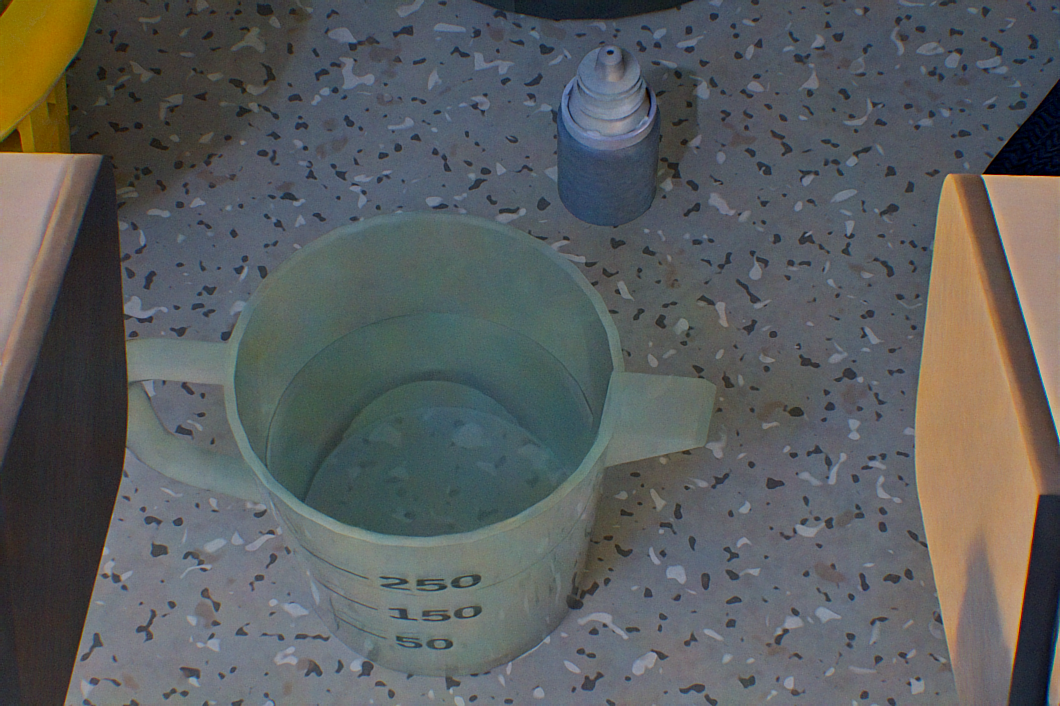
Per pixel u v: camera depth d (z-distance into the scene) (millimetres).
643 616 605
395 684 599
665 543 612
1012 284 147
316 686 599
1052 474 131
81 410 153
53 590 145
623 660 601
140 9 675
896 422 625
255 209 650
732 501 617
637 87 603
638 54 668
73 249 149
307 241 646
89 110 662
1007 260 149
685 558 611
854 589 607
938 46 668
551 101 662
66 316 147
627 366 631
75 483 151
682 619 605
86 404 154
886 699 596
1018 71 665
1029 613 133
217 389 630
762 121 659
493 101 662
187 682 599
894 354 632
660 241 645
